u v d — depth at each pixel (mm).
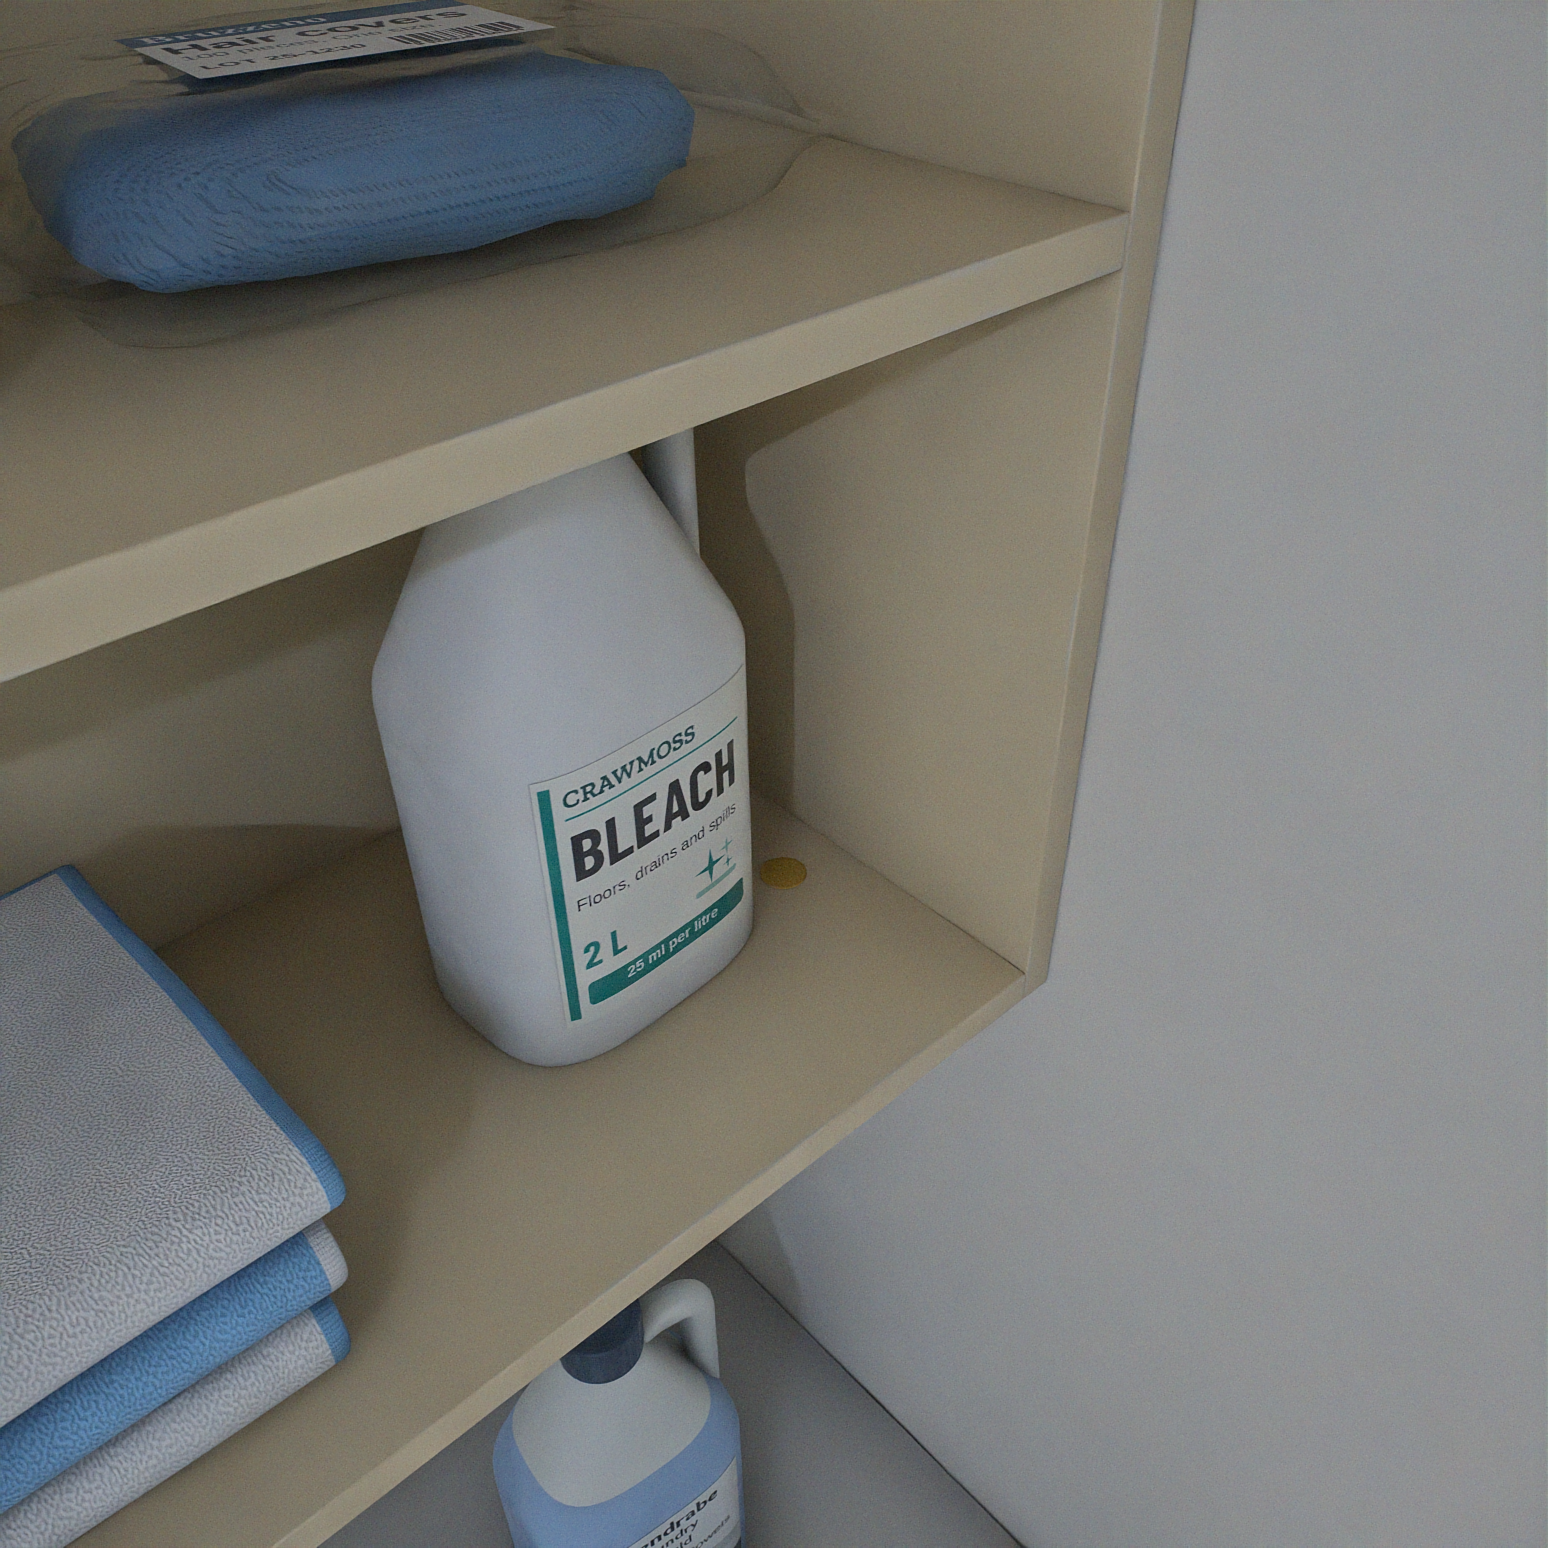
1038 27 384
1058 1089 618
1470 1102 450
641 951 520
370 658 597
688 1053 539
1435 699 399
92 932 474
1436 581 384
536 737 441
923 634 529
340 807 622
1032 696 498
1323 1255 534
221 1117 410
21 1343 356
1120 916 539
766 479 562
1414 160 342
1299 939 476
